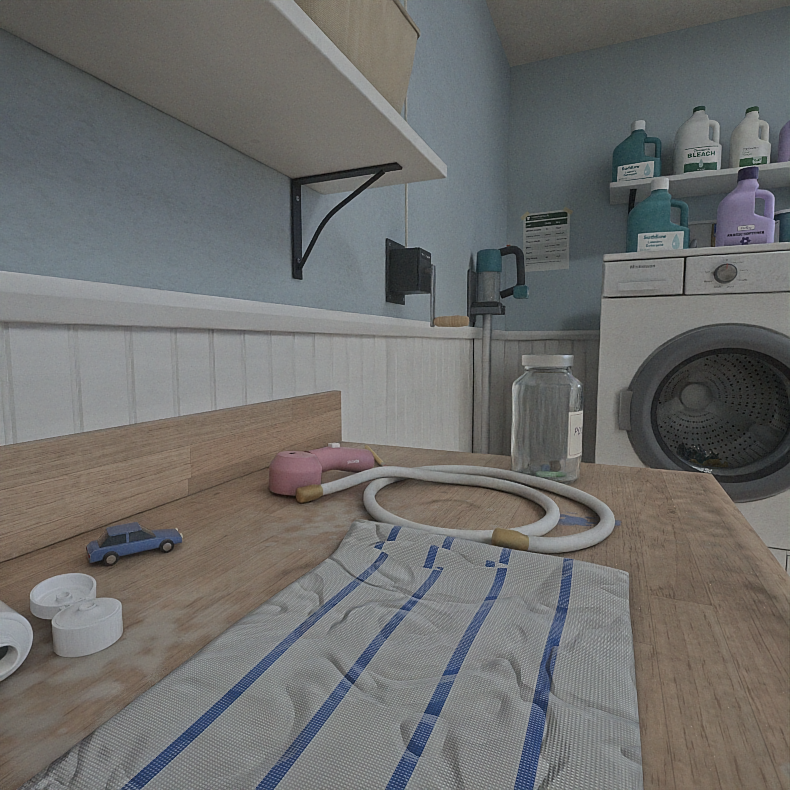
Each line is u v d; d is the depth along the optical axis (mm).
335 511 570
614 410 1567
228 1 401
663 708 261
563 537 455
